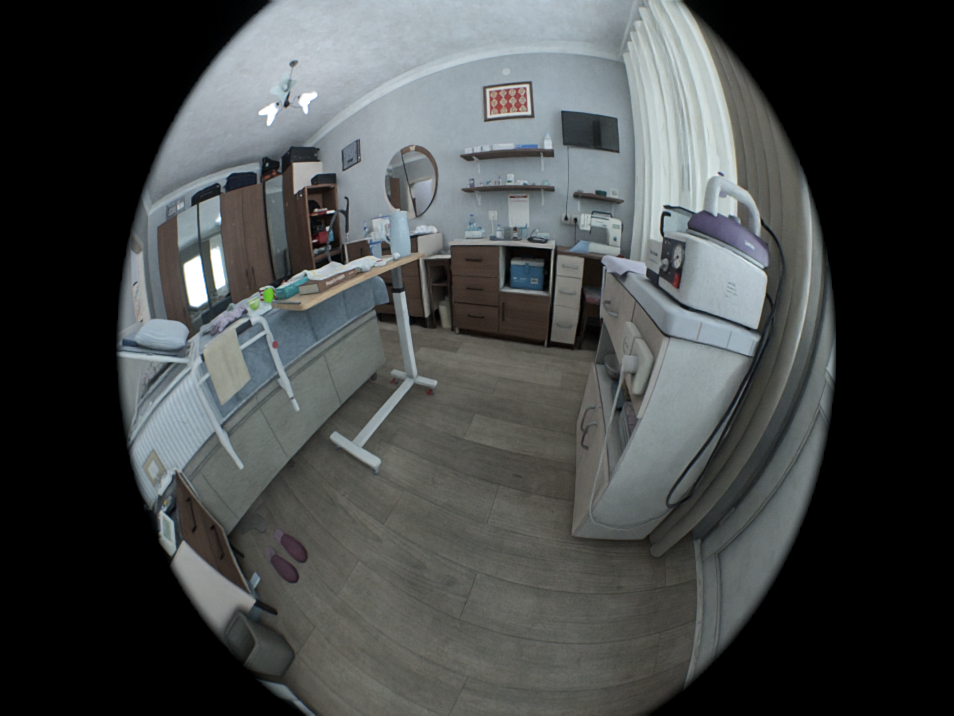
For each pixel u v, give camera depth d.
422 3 0.533
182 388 0.287
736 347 0.236
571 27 0.714
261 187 1.928
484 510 0.857
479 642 0.401
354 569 0.582
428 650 0.364
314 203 2.425
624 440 0.575
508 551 0.698
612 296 0.712
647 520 0.514
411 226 2.469
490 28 0.916
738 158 0.163
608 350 0.931
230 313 0.754
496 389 1.546
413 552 0.691
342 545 0.656
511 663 0.322
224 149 0.851
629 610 0.371
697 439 0.349
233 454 0.488
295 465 0.944
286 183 2.117
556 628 0.410
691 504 0.406
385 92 1.749
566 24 0.695
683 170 0.595
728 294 0.228
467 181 2.047
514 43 1.111
